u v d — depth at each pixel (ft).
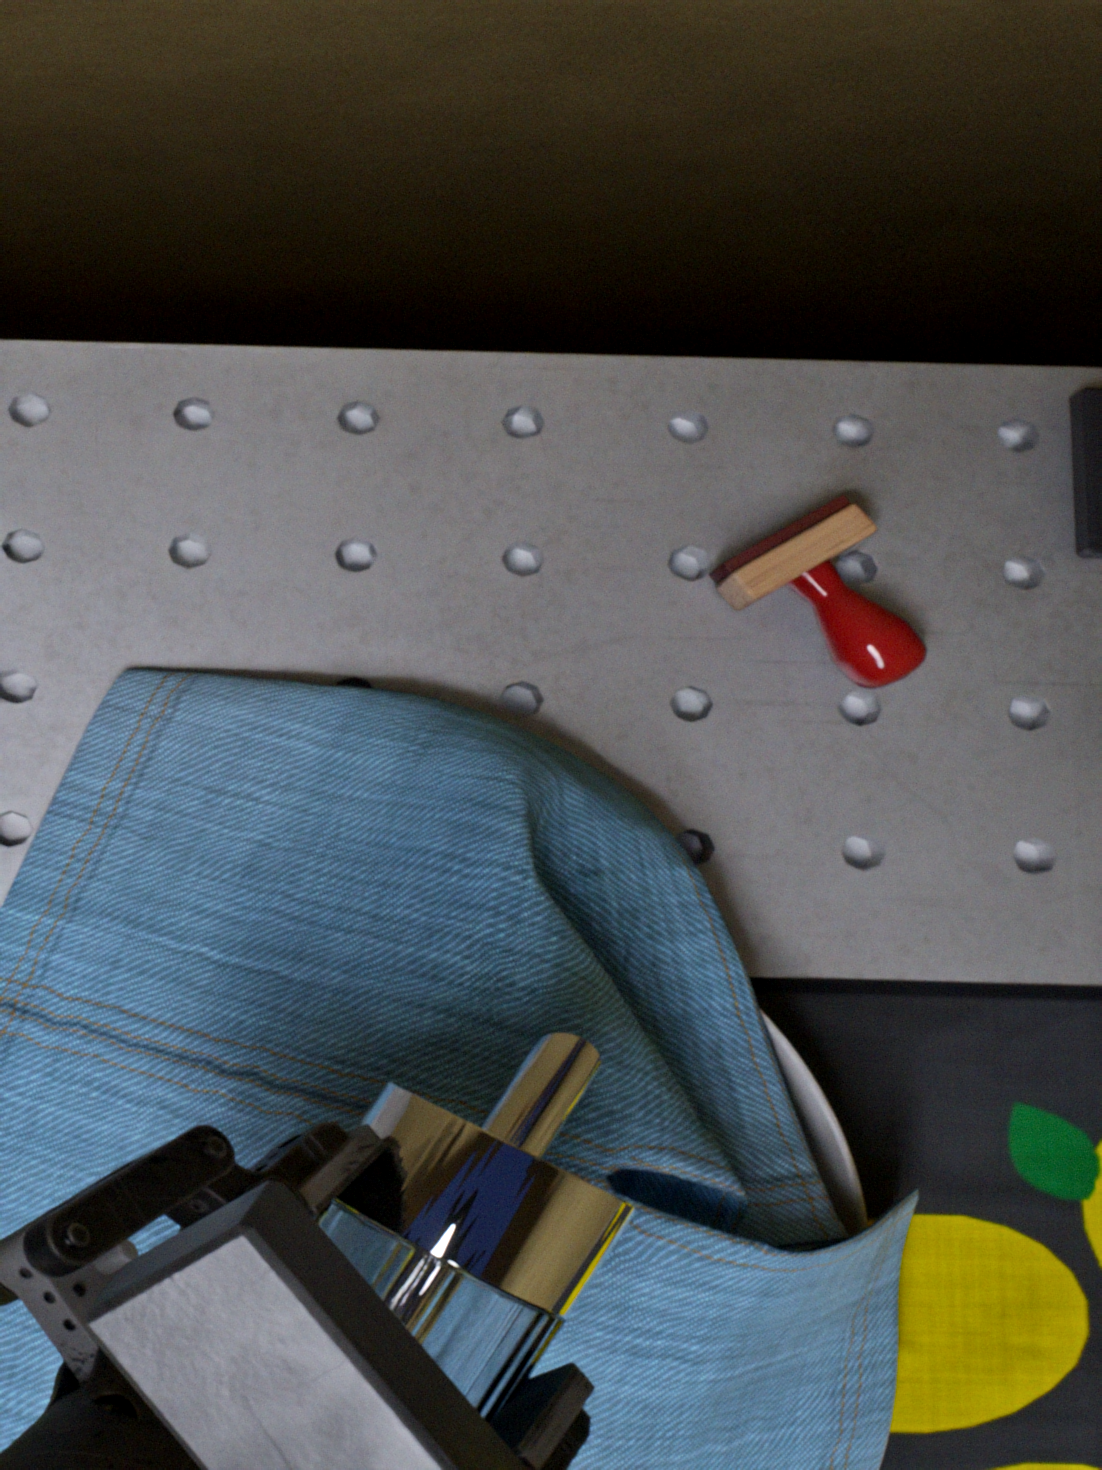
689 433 2.281
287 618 2.205
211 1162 1.434
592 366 2.253
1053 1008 2.133
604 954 1.997
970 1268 2.088
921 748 2.182
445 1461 0.976
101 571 2.214
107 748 2.125
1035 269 4.254
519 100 3.498
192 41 3.310
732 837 2.166
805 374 2.252
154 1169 1.396
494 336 4.823
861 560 2.246
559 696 2.191
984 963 2.143
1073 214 3.942
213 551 2.218
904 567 2.215
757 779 2.176
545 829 1.997
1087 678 2.195
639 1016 1.984
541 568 2.215
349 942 1.926
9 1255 1.324
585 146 3.686
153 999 1.966
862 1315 1.925
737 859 2.162
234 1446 0.996
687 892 2.025
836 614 2.142
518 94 3.474
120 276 4.475
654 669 2.196
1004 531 2.222
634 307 4.579
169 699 2.137
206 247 4.275
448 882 1.905
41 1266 1.309
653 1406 1.800
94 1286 1.334
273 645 2.200
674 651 2.199
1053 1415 2.064
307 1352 0.986
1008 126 3.543
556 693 2.192
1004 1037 2.128
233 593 2.210
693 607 2.208
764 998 2.134
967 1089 2.119
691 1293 1.763
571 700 2.190
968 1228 2.095
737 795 2.173
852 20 3.167
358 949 1.918
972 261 4.218
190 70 3.419
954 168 3.735
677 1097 1.848
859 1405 1.929
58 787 2.130
